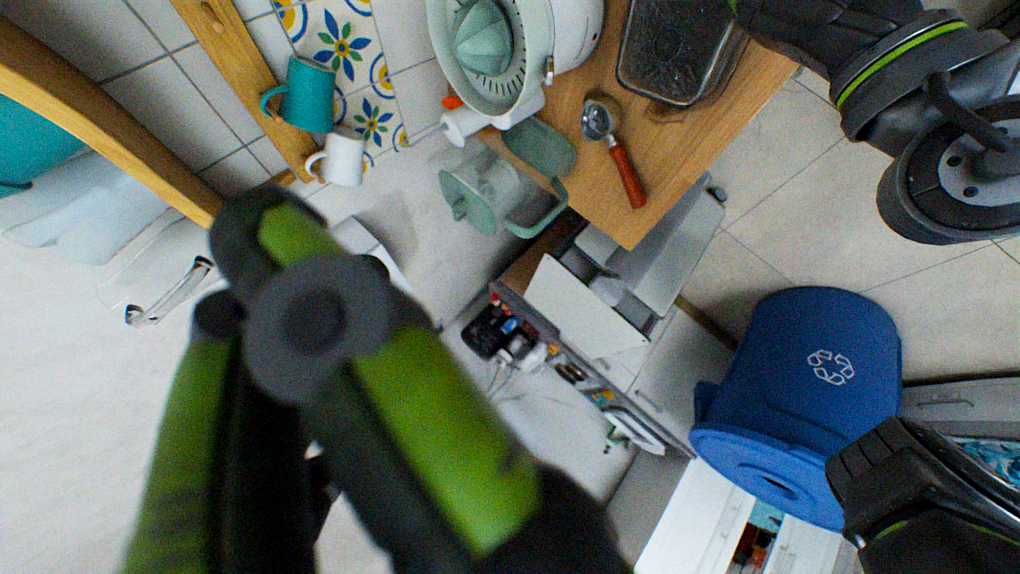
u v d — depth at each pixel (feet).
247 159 1.310
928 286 2.634
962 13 1.448
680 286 2.511
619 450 5.890
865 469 0.525
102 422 1.347
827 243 3.200
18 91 0.427
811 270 3.560
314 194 1.771
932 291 2.628
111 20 0.653
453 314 6.163
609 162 1.603
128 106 0.802
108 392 1.305
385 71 1.589
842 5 0.367
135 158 0.637
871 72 0.369
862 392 2.547
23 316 0.860
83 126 0.510
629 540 4.172
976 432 2.359
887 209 0.425
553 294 3.265
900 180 0.361
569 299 3.072
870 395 2.523
